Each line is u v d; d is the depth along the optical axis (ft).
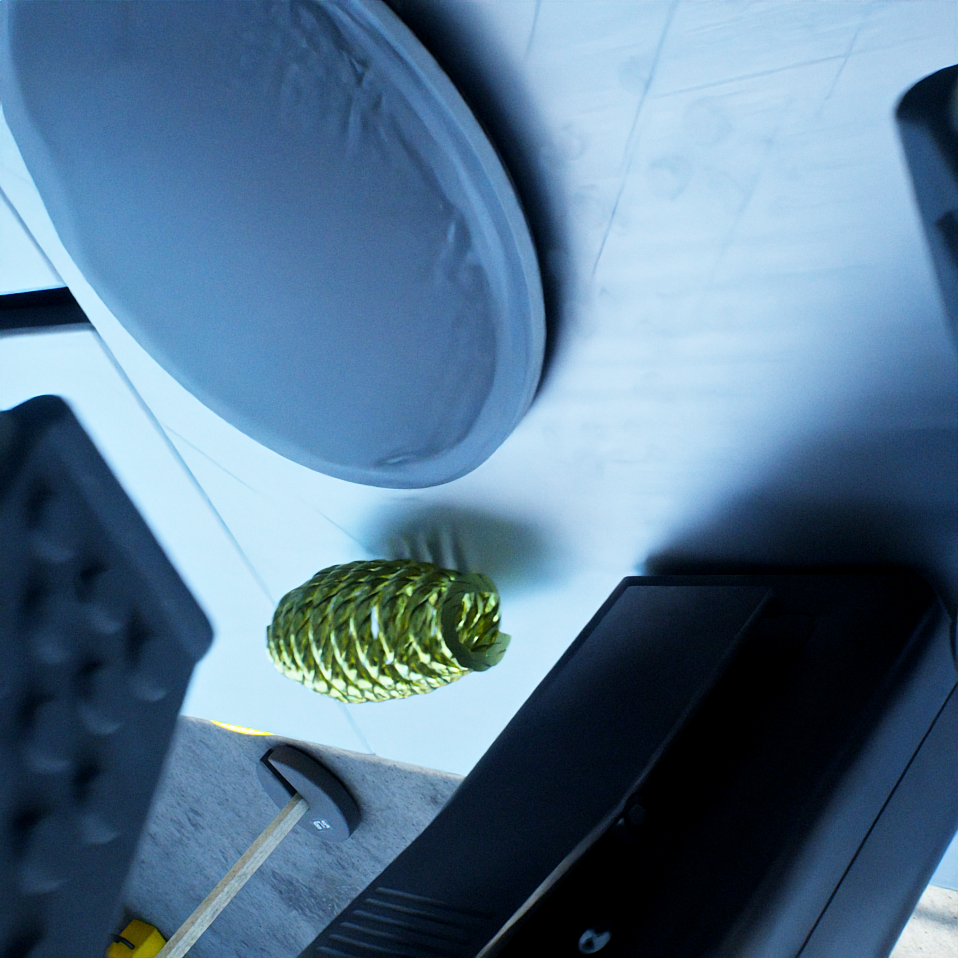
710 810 0.613
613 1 0.578
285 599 0.957
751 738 0.636
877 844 0.623
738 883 0.581
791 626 0.686
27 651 0.205
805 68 0.548
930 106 0.192
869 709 0.632
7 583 0.205
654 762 0.625
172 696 0.237
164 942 13.281
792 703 0.641
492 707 0.999
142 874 12.449
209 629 0.250
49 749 0.199
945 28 0.509
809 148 0.569
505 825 0.630
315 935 10.868
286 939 11.320
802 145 0.570
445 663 0.859
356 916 0.617
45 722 0.200
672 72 0.583
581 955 0.584
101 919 0.204
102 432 1.074
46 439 0.224
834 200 0.577
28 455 0.219
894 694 0.639
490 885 0.595
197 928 8.481
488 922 0.574
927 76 0.199
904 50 0.522
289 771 8.791
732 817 0.603
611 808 0.608
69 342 1.015
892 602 0.666
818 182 0.576
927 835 0.645
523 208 0.674
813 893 0.595
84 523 0.227
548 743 0.669
